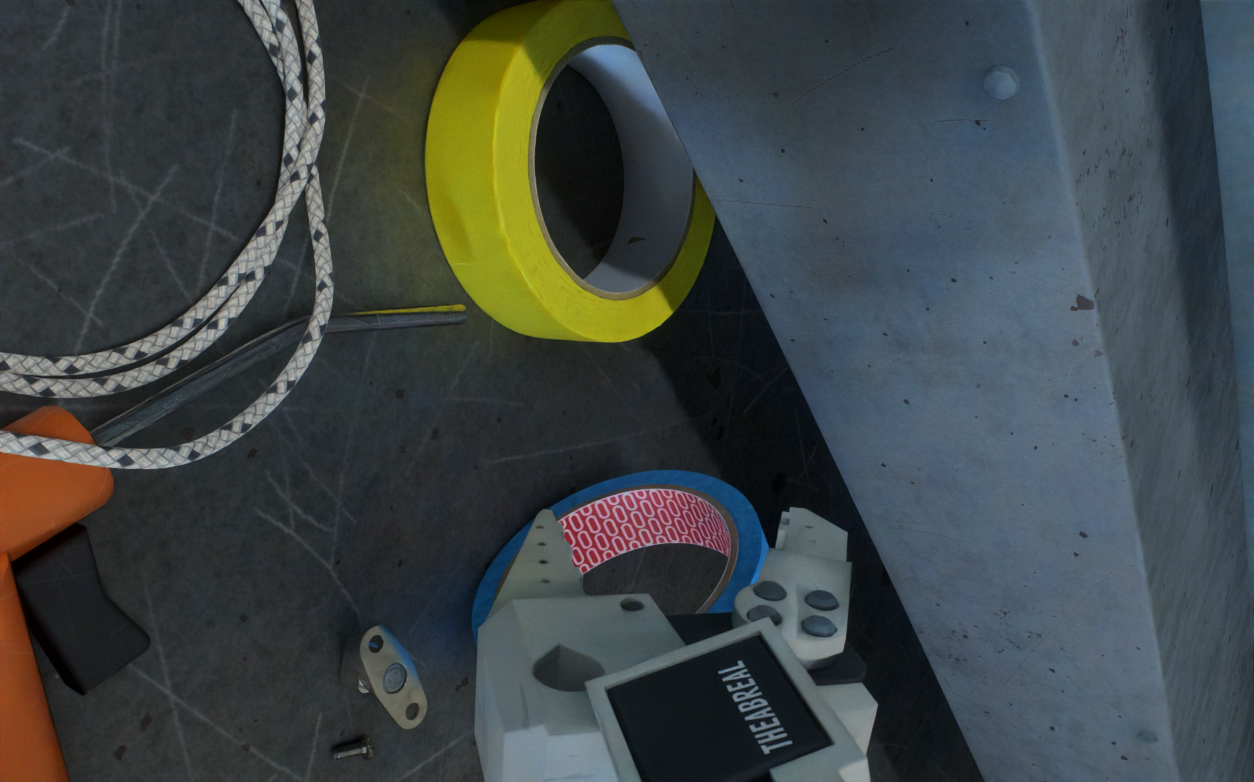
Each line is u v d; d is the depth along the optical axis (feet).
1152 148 0.902
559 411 1.245
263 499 0.966
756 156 0.893
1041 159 0.755
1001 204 0.806
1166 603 1.186
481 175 0.995
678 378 1.407
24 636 0.724
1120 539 1.064
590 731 0.558
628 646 0.623
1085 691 1.352
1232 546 1.460
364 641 0.982
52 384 0.793
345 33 0.954
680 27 0.820
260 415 0.854
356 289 1.008
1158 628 1.173
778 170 0.894
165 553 0.900
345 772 1.083
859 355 1.039
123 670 0.885
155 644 0.905
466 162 1.003
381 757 1.117
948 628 1.399
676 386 1.406
